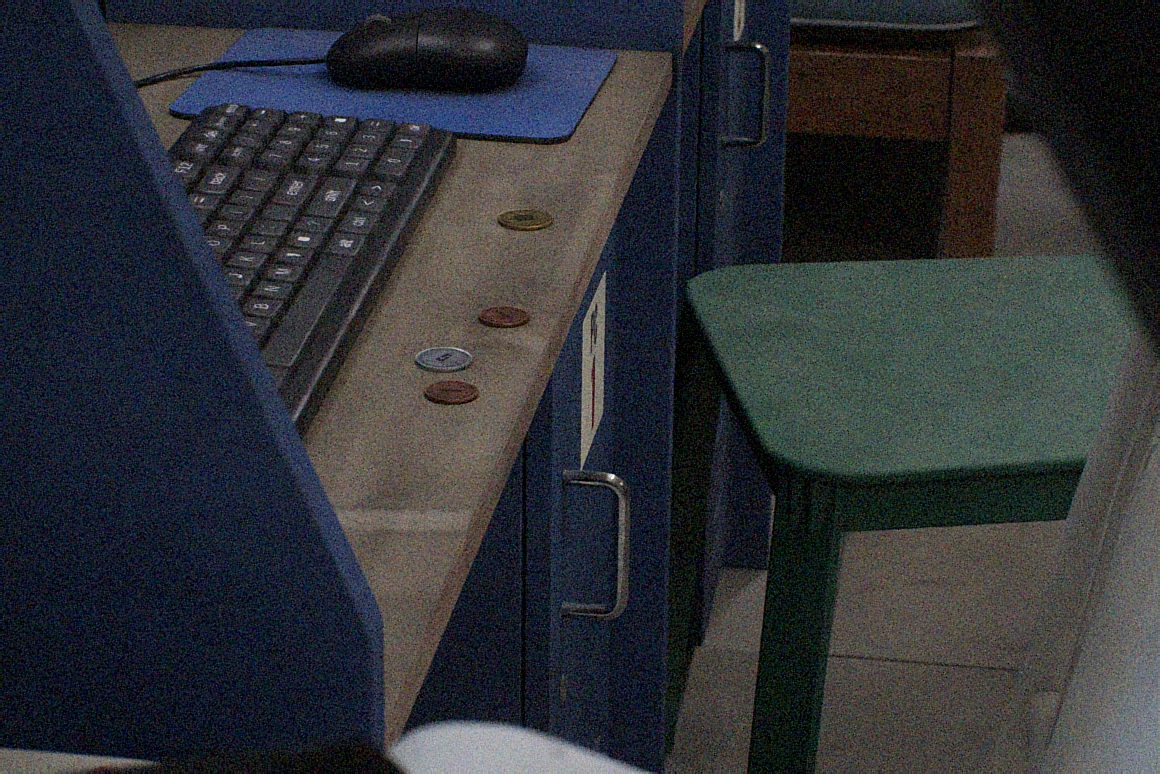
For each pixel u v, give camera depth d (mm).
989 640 2687
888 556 2841
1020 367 2128
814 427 2026
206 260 937
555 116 1628
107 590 977
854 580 2794
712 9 2356
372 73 1660
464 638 1640
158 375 945
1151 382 1357
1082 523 1428
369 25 1673
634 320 1825
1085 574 1435
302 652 975
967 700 2584
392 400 1277
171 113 1633
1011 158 3934
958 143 3178
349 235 1405
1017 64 262
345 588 964
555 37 1764
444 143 1554
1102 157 210
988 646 2677
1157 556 1071
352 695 979
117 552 971
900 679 2617
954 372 2118
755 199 2674
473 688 1651
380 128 1551
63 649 988
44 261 936
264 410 945
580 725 1787
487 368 1311
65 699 995
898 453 1987
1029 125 4033
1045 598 1452
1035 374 2116
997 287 2276
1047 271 2309
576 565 1719
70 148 920
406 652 1068
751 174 2665
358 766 455
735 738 2519
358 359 1318
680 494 2359
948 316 2219
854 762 2484
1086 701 1092
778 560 2008
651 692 1920
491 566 1621
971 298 2253
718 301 2243
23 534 974
